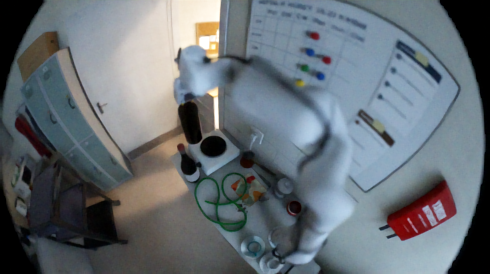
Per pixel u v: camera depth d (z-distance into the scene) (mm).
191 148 803
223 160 772
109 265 670
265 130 685
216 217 618
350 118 330
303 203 703
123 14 556
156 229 1182
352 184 416
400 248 215
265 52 447
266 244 552
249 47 486
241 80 225
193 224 1307
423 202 138
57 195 315
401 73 149
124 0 452
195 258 1058
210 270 993
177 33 1117
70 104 516
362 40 193
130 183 1470
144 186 1490
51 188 277
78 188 668
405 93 161
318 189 170
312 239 239
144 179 1552
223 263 1062
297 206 676
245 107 228
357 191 404
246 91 217
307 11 250
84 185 722
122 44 764
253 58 203
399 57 134
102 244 715
